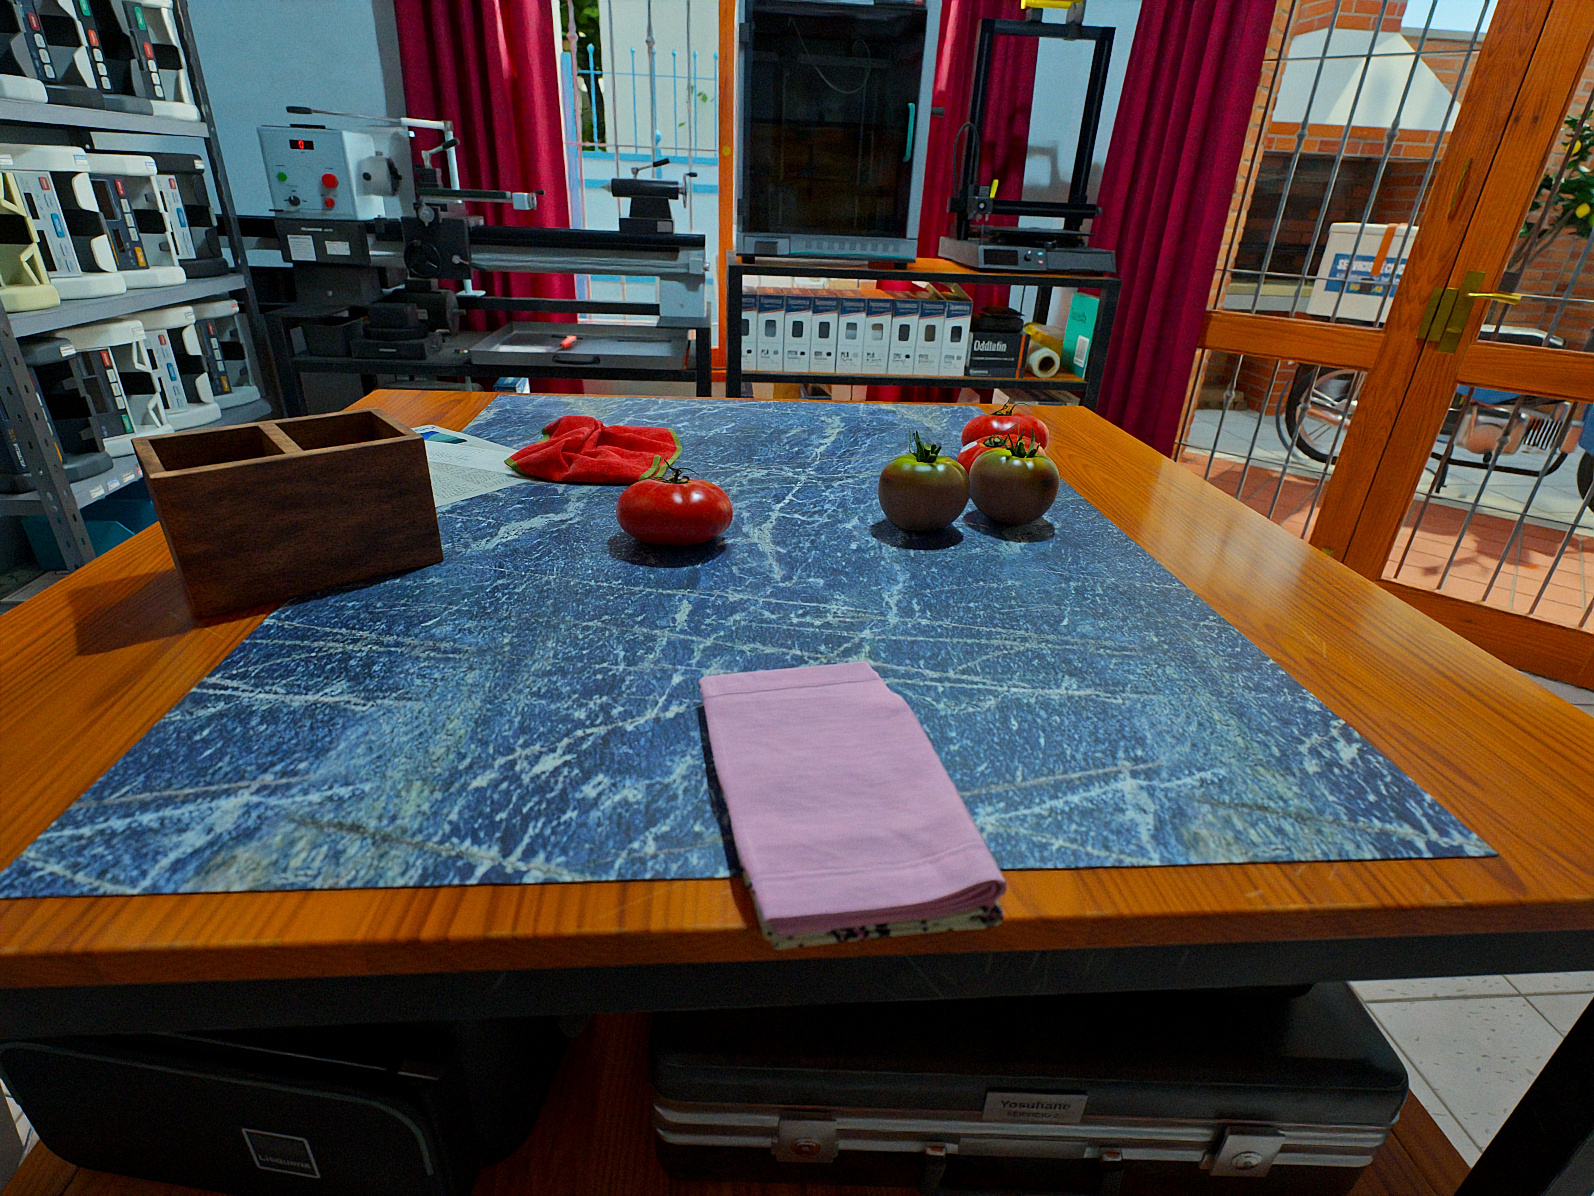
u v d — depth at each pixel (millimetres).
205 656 559
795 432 1129
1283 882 414
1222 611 688
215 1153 563
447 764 466
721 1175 605
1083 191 2521
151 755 462
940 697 550
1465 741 532
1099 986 420
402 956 364
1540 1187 556
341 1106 517
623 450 968
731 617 639
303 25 2537
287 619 607
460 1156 566
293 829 416
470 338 2650
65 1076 544
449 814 430
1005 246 2341
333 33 2552
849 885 378
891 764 457
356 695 523
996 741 508
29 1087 556
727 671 568
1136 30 2545
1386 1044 583
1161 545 816
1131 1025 587
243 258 2198
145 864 391
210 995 373
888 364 2414
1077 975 415
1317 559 800
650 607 648
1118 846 430
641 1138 647
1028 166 2875
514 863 401
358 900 379
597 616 631
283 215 2237
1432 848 439
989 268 2350
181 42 1991
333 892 382
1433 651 640
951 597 687
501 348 2490
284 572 627
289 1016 384
